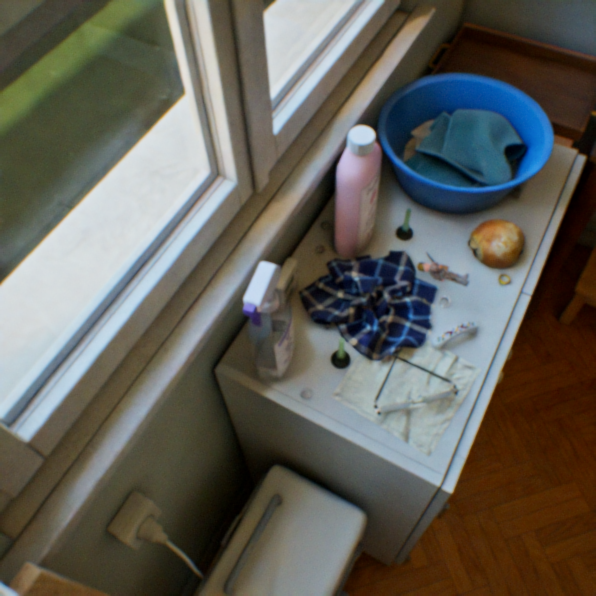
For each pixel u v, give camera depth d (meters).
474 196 1.090
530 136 1.174
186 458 1.092
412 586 1.501
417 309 1.034
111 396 0.781
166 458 1.005
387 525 1.219
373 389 0.978
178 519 1.191
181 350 0.815
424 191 1.126
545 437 1.698
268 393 0.983
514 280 1.086
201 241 0.834
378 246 1.142
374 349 1.012
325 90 1.020
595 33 1.524
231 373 1.005
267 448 1.234
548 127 1.136
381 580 1.512
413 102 1.236
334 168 1.193
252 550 1.062
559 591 1.482
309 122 1.058
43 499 0.710
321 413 0.961
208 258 0.900
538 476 1.639
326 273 1.111
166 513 1.113
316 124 1.055
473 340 1.022
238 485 1.511
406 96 1.217
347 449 0.974
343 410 0.961
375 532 1.319
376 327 0.997
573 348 1.849
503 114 1.226
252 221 0.937
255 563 1.081
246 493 1.590
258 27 0.743
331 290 1.073
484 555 1.534
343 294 1.063
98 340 0.724
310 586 1.057
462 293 1.075
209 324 0.837
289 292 1.051
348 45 1.034
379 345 1.019
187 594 1.456
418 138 1.256
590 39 1.541
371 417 0.951
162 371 0.798
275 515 1.126
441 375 0.987
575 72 1.518
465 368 0.992
